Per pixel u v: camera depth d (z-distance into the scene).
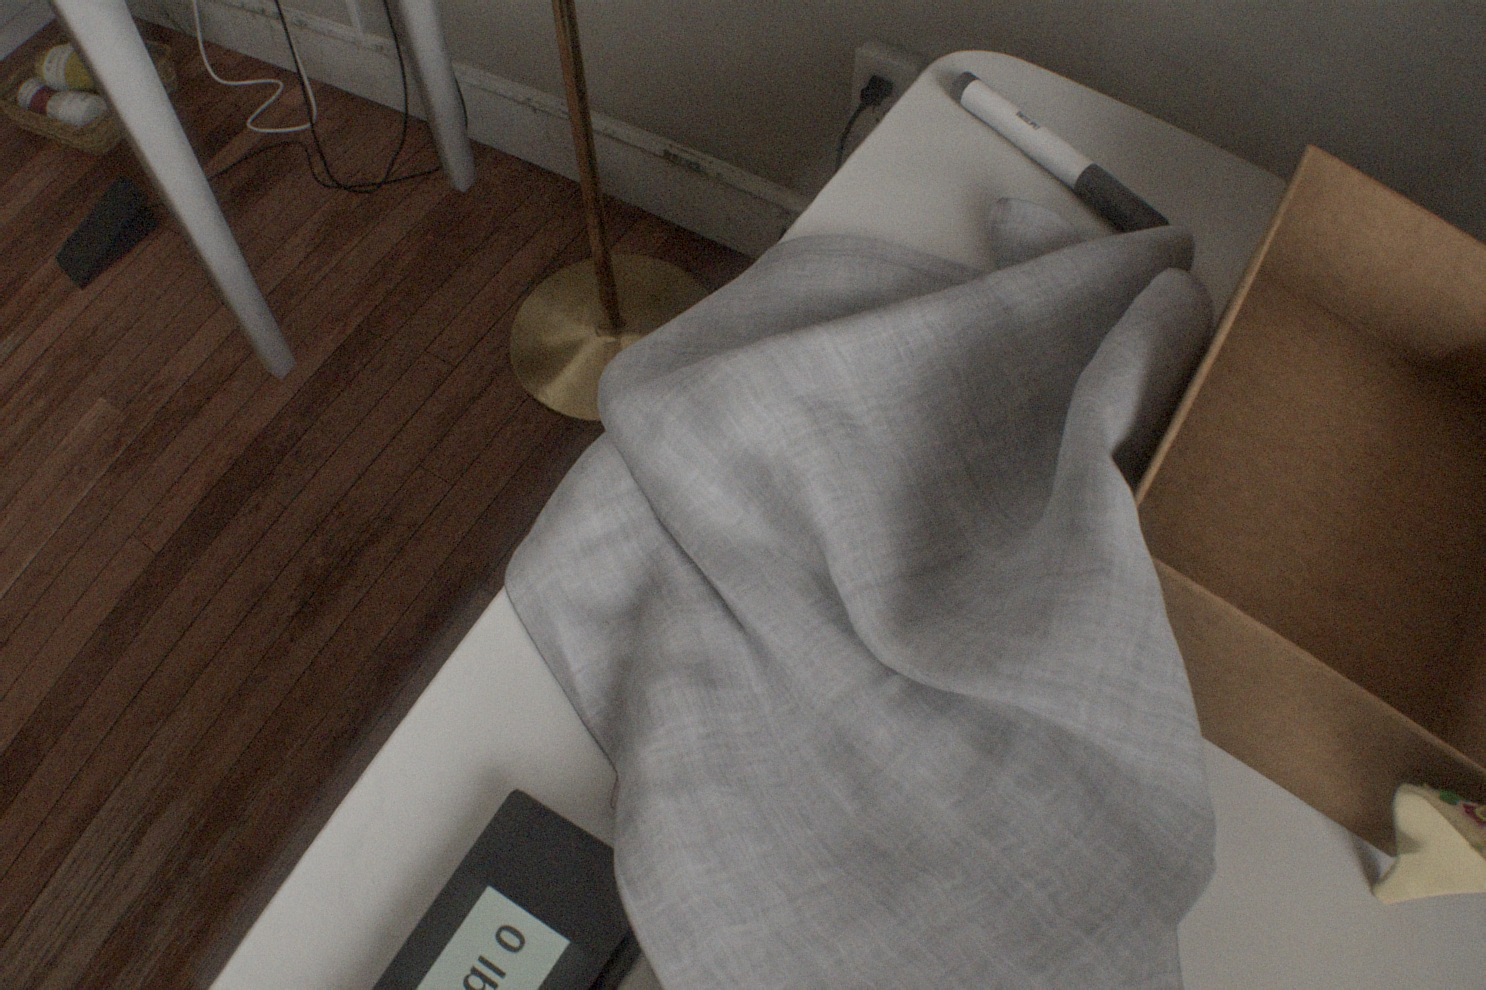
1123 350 0.358
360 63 1.552
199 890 1.050
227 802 1.096
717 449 0.379
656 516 0.403
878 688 0.347
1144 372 0.354
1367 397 0.427
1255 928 0.330
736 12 1.109
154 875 1.056
